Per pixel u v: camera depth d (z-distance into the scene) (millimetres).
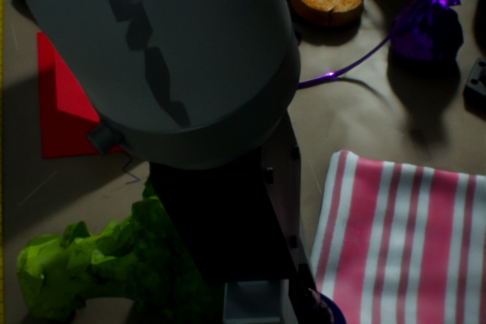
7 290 677
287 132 401
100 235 638
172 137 308
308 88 818
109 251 617
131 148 327
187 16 265
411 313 666
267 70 304
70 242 628
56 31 275
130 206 730
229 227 365
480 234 715
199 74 284
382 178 732
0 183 736
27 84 804
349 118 799
